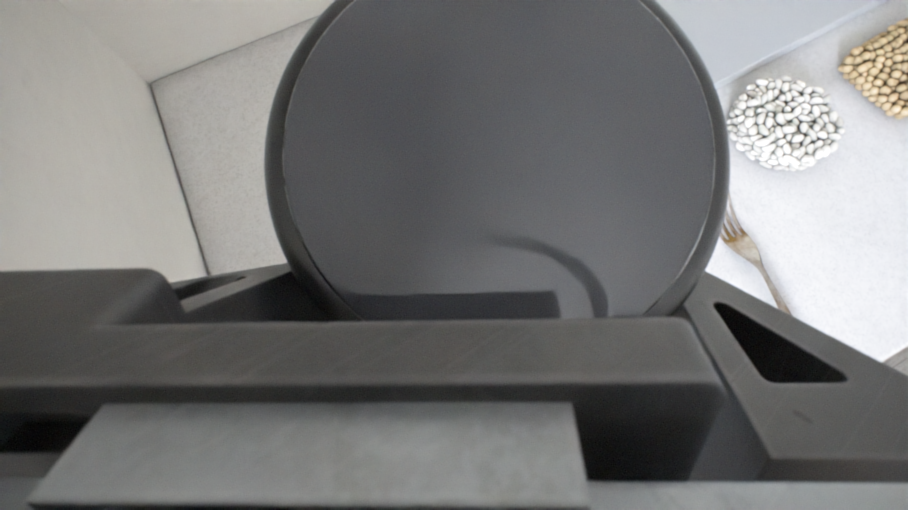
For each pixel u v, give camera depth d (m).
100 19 0.447
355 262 0.068
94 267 0.293
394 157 0.070
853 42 0.510
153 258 0.365
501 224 0.069
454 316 0.068
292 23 0.549
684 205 0.070
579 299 0.068
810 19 0.501
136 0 0.448
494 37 0.073
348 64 0.072
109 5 0.440
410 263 0.068
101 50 0.453
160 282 0.050
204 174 0.479
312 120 0.071
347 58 0.072
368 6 0.074
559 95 0.071
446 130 0.070
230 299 0.063
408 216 0.069
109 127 0.396
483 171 0.070
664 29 0.074
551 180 0.070
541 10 0.074
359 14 0.073
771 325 0.072
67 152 0.323
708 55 0.489
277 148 0.072
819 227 0.434
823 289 0.413
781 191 0.448
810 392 0.061
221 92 0.517
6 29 0.322
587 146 0.071
